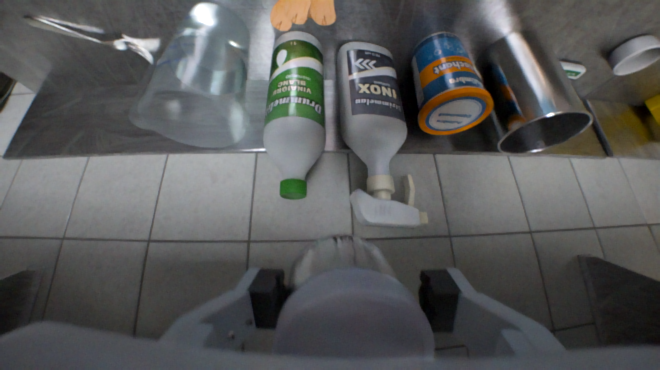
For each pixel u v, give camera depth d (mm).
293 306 72
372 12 302
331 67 395
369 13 303
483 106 301
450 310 77
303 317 69
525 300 318
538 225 361
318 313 69
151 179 351
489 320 65
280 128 266
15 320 258
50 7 249
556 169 403
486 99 286
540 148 359
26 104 390
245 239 329
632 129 431
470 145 393
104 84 390
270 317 84
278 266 318
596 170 410
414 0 284
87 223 319
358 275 76
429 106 302
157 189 346
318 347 71
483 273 330
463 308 73
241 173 363
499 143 338
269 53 362
